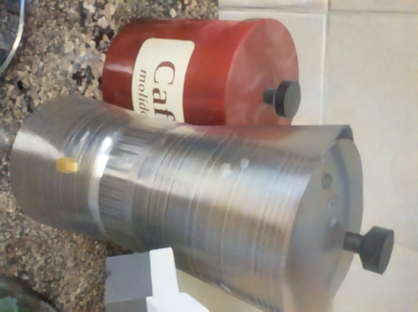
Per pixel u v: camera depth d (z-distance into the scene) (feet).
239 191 0.764
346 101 1.451
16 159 1.040
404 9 1.274
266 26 1.088
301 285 0.734
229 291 0.825
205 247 0.796
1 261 1.088
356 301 1.679
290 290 0.722
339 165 0.771
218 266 0.792
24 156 1.030
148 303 0.321
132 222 0.928
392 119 1.392
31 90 1.067
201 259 0.813
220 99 1.019
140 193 0.878
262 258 0.727
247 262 0.746
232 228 0.757
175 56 1.099
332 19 1.390
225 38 1.048
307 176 0.716
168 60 1.106
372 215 1.533
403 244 1.513
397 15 1.294
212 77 1.028
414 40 1.286
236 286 0.790
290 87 1.091
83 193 0.957
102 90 1.223
